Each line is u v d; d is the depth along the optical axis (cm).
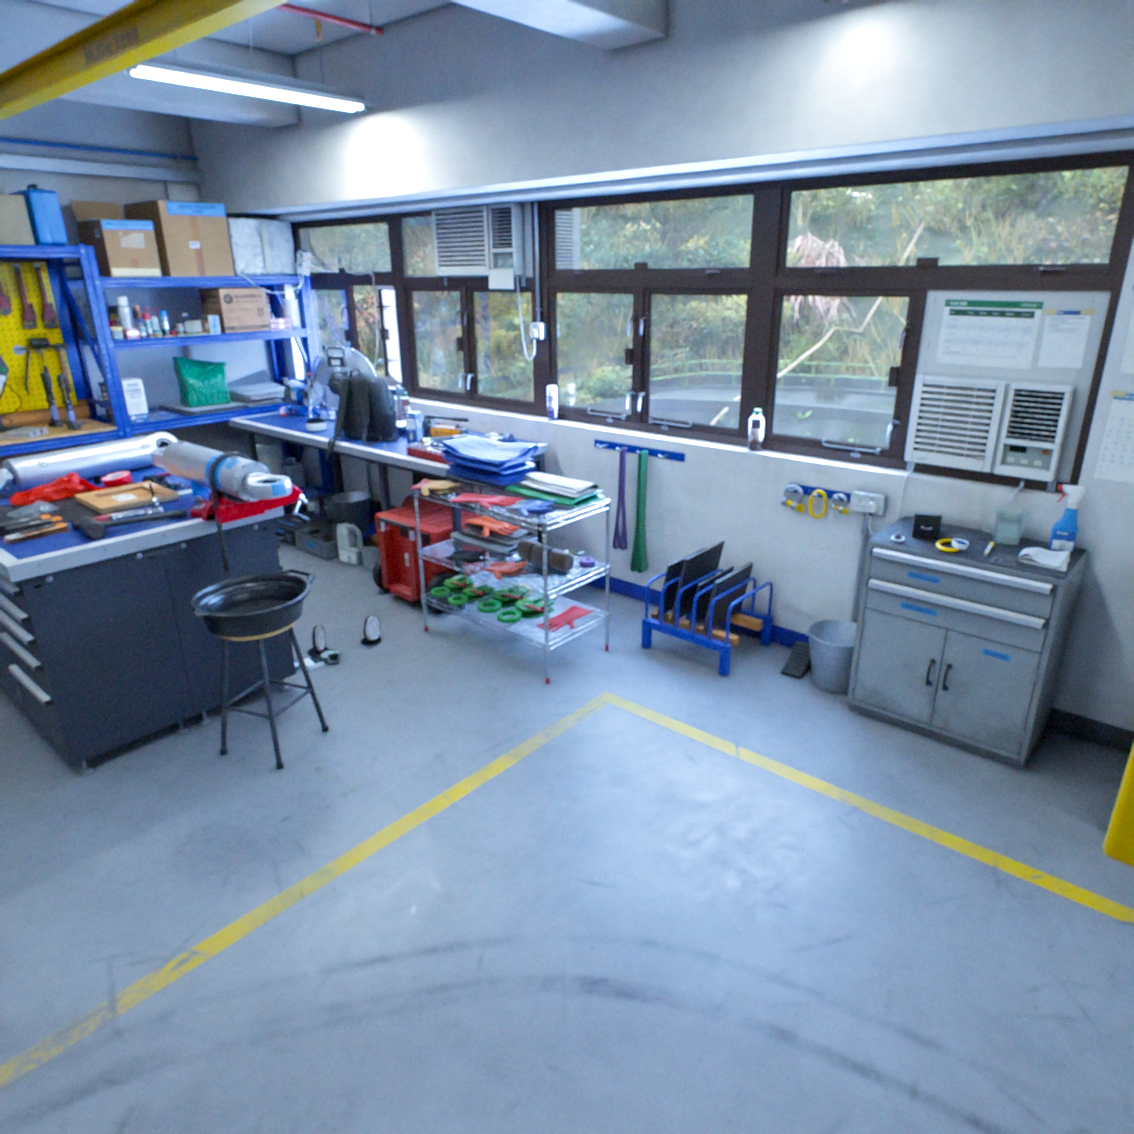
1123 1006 205.4
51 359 520.2
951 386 327.9
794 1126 177.3
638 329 422.9
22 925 234.1
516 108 367.8
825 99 278.3
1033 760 308.4
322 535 564.4
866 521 354.9
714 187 372.9
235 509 311.4
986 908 237.2
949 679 309.1
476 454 392.6
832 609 381.0
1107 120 233.5
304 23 404.8
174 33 248.2
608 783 296.8
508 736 327.4
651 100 322.0
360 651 402.3
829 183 339.1
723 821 275.7
